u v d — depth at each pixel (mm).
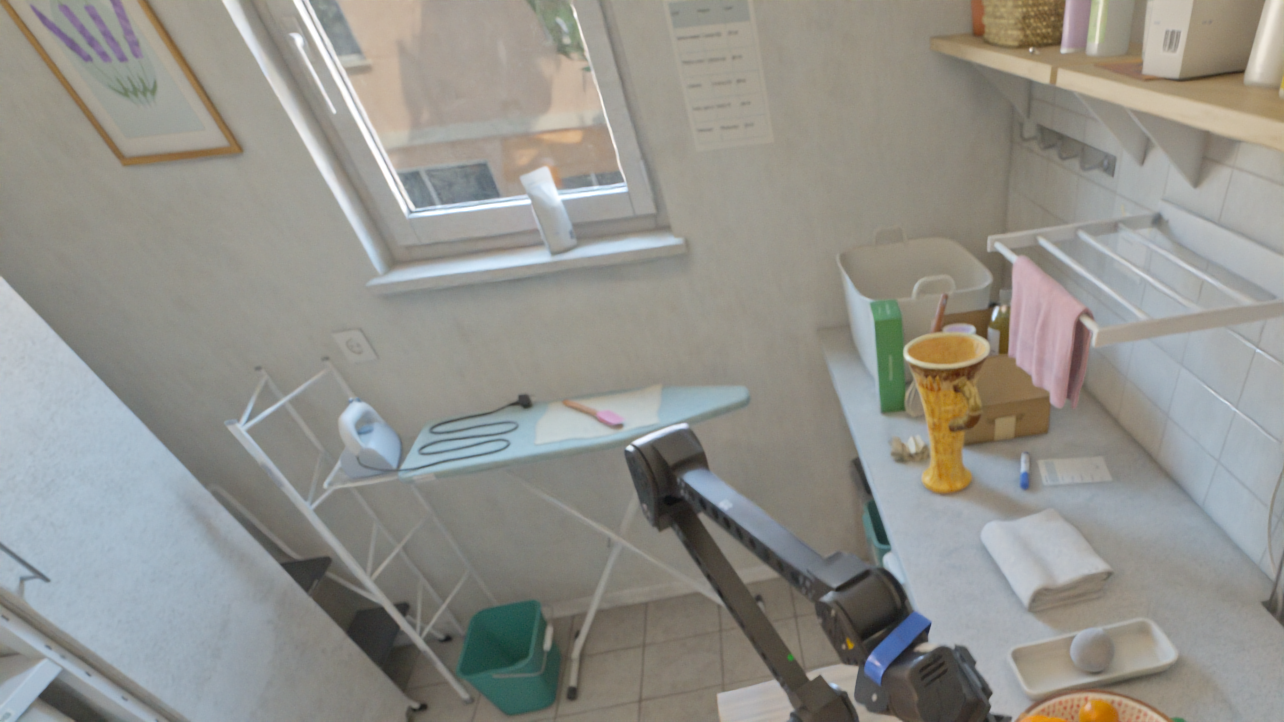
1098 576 1109
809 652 2400
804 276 1950
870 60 1634
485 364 1945
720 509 722
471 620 2271
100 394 1415
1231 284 1089
